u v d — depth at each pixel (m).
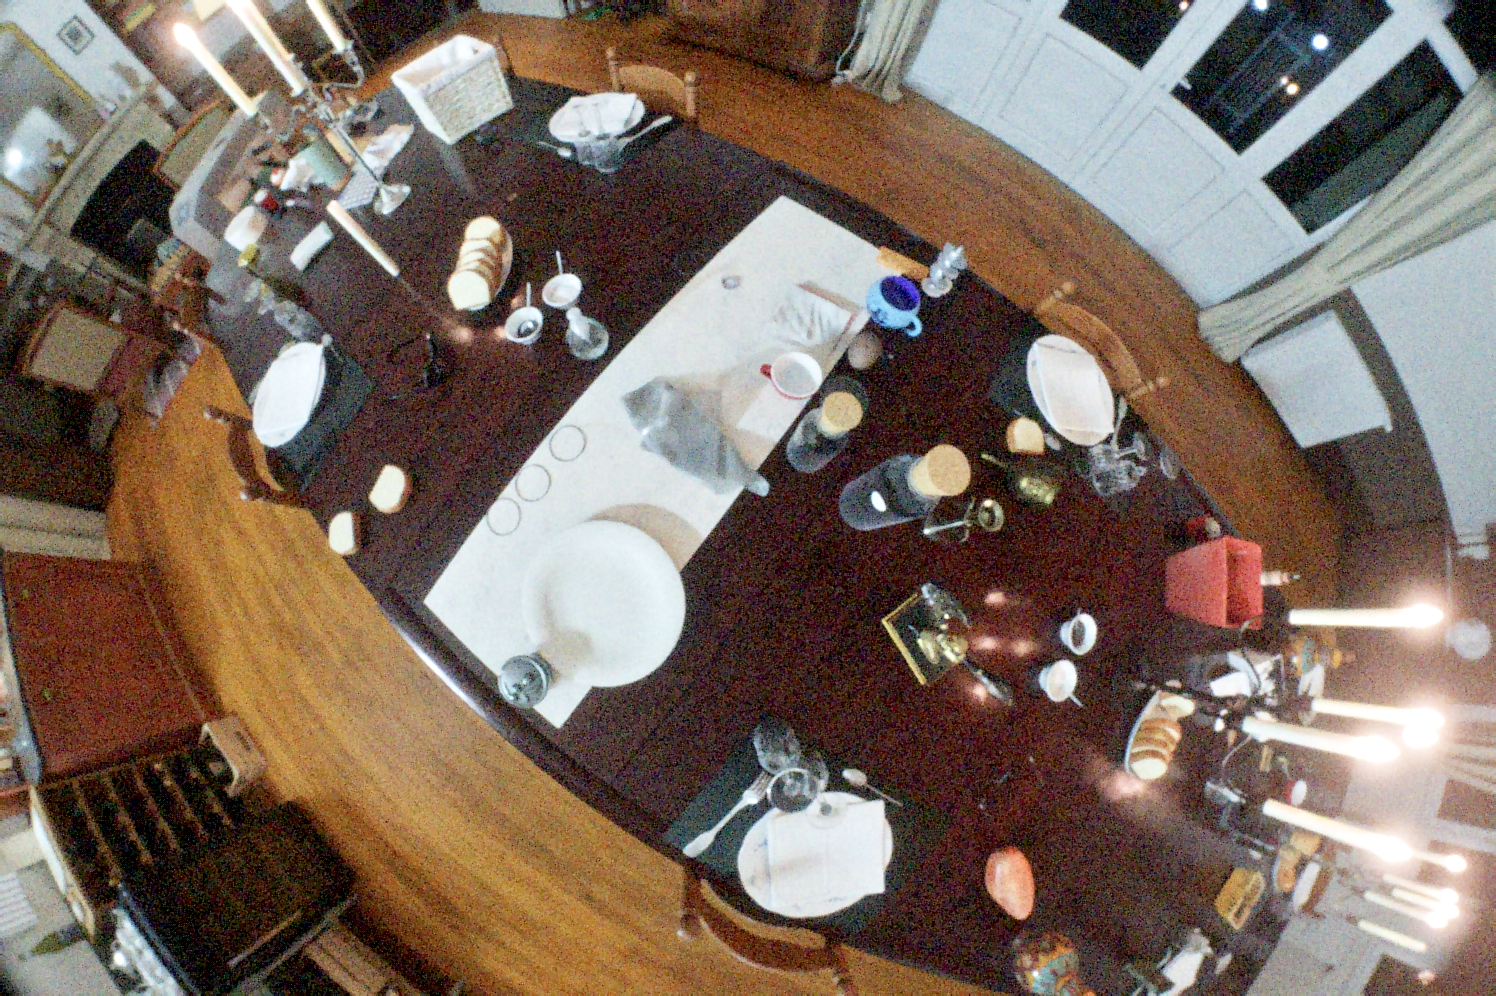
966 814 0.546
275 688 1.190
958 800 0.553
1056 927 0.471
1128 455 0.697
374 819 1.103
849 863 0.513
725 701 0.592
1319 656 0.441
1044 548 0.652
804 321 0.722
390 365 0.702
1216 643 0.606
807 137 1.874
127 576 1.045
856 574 0.638
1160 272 1.822
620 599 0.612
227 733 1.037
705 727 0.582
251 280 0.766
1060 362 0.710
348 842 1.062
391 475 0.629
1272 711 0.290
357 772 1.145
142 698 0.789
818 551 0.645
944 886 0.513
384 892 1.020
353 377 0.693
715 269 0.753
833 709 0.591
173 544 1.289
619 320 0.726
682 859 0.529
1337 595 1.358
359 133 0.906
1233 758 0.536
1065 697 0.559
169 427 1.435
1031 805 0.545
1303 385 1.303
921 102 2.037
